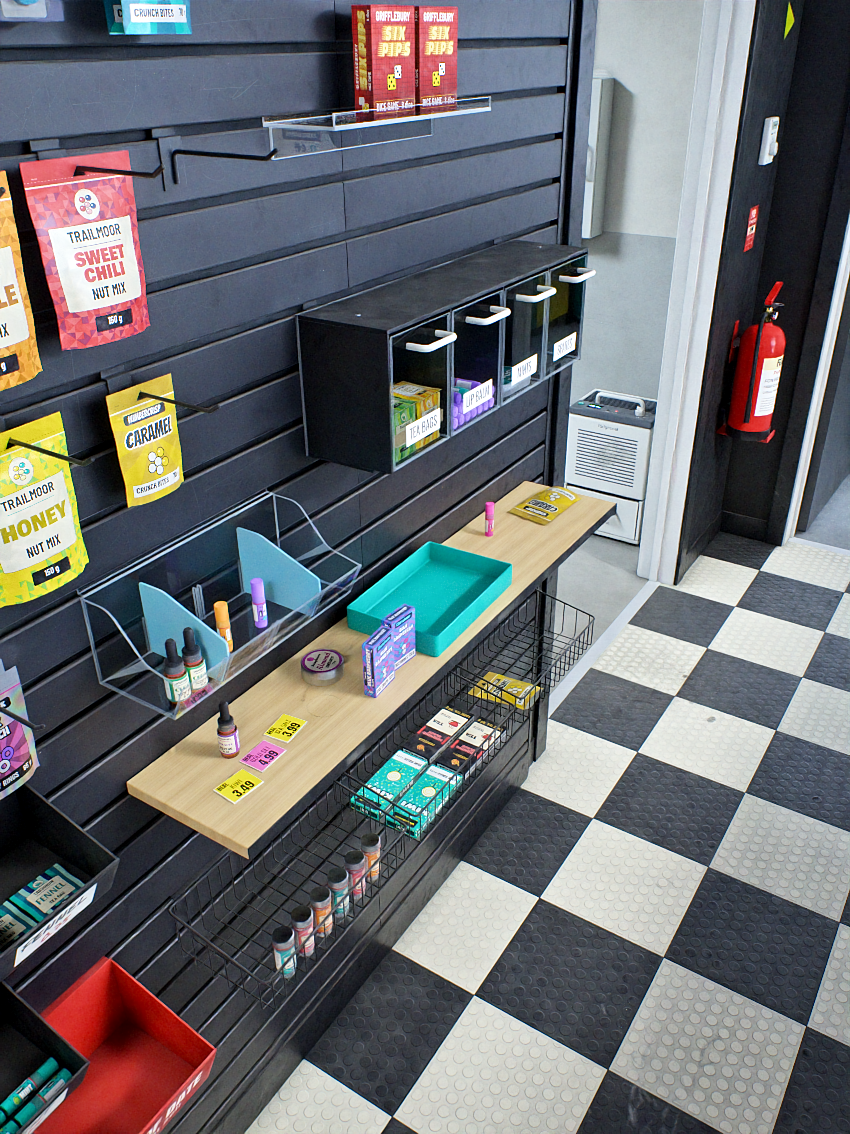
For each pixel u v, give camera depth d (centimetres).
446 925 209.9
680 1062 181.4
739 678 289.1
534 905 214.5
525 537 176.8
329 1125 171.6
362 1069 180.9
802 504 367.9
